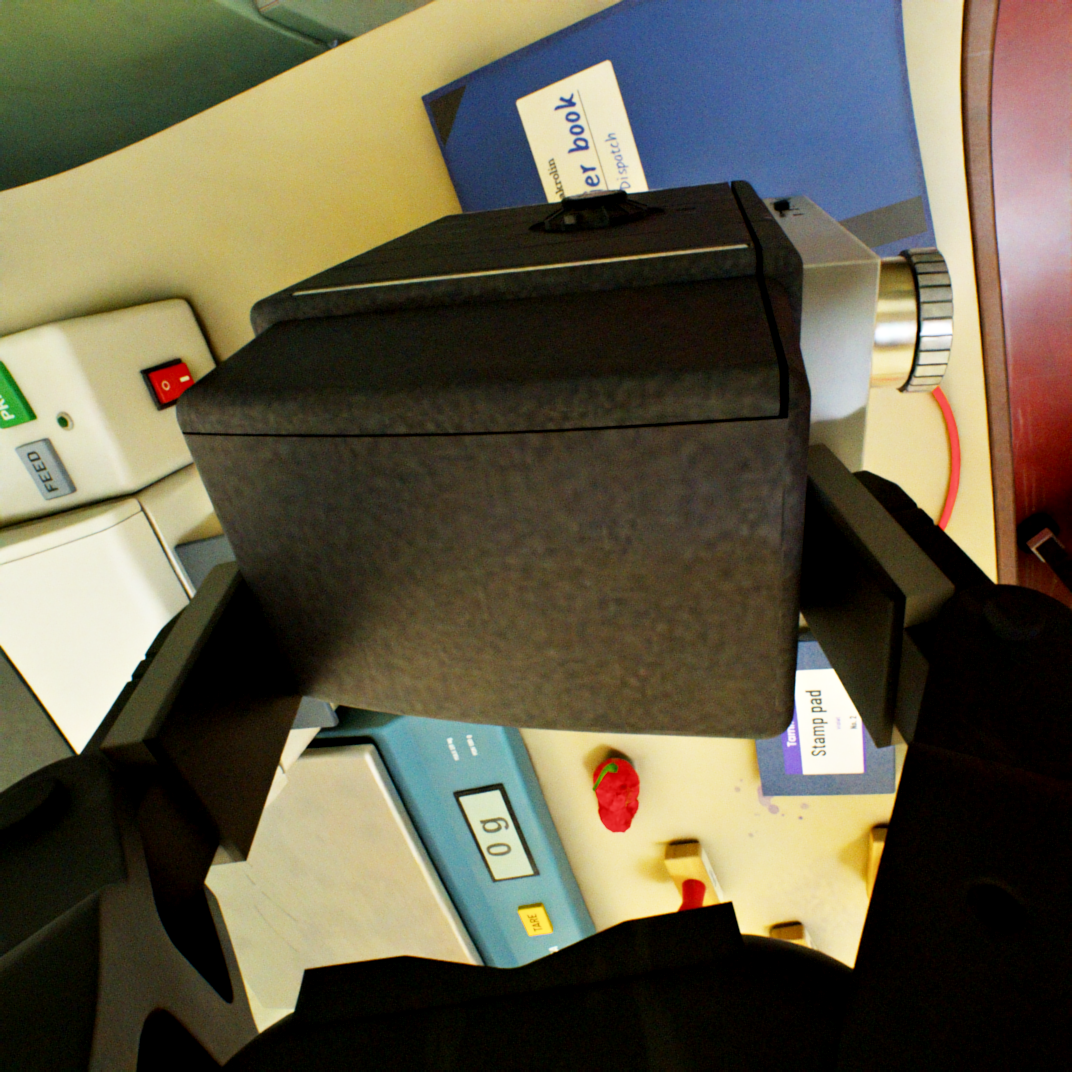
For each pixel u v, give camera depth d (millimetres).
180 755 73
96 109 431
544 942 535
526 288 91
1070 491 1114
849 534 77
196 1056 52
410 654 89
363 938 530
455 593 81
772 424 63
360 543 81
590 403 65
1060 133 930
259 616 96
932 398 343
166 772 72
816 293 93
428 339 82
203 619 87
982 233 309
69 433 335
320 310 97
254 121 360
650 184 317
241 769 84
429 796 479
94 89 408
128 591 338
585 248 101
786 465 65
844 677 85
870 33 275
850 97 285
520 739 483
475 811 484
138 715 73
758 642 76
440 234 140
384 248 132
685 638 78
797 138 296
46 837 59
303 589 88
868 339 95
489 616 82
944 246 314
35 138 458
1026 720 51
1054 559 1021
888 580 69
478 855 503
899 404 348
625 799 462
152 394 361
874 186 297
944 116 294
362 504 78
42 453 340
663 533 71
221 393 77
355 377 74
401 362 77
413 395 69
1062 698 52
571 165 321
